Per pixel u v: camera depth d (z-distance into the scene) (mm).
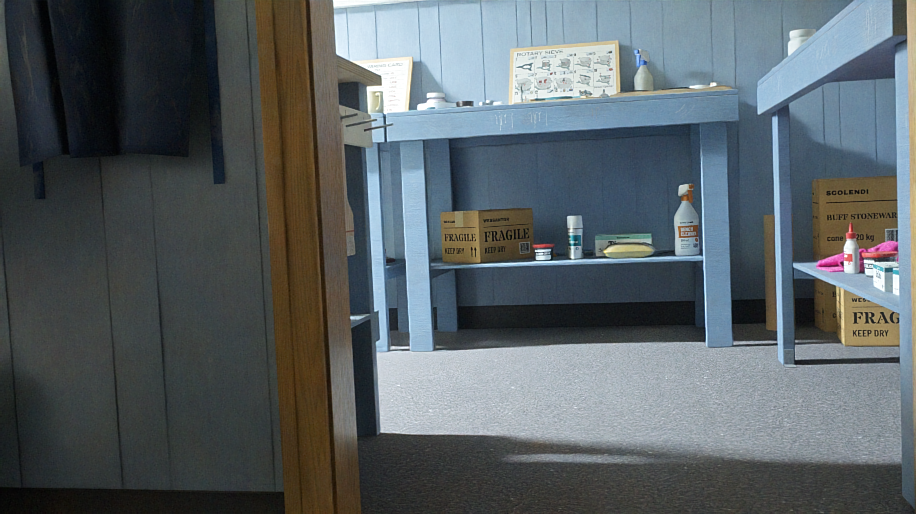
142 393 1512
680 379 2686
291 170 1418
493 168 3887
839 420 2138
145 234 1490
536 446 2037
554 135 3791
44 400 1547
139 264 1496
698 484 1722
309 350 1434
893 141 3580
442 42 3890
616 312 3821
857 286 2095
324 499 1446
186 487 1508
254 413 1476
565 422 2240
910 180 1371
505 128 3245
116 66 1447
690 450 1949
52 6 1349
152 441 1514
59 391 1541
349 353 1546
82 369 1530
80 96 1394
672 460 1883
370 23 3944
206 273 1475
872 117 3588
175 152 1413
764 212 3690
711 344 3200
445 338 3706
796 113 3641
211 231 1468
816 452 1892
